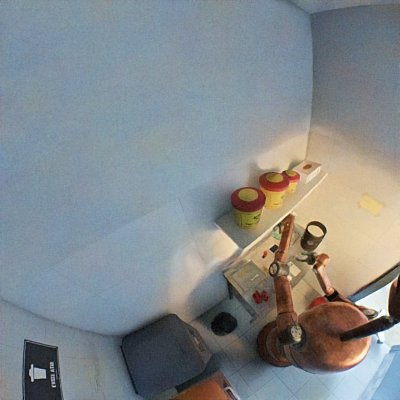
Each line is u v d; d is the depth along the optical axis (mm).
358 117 540
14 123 202
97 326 725
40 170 289
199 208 667
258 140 655
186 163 526
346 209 852
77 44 197
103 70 264
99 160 372
